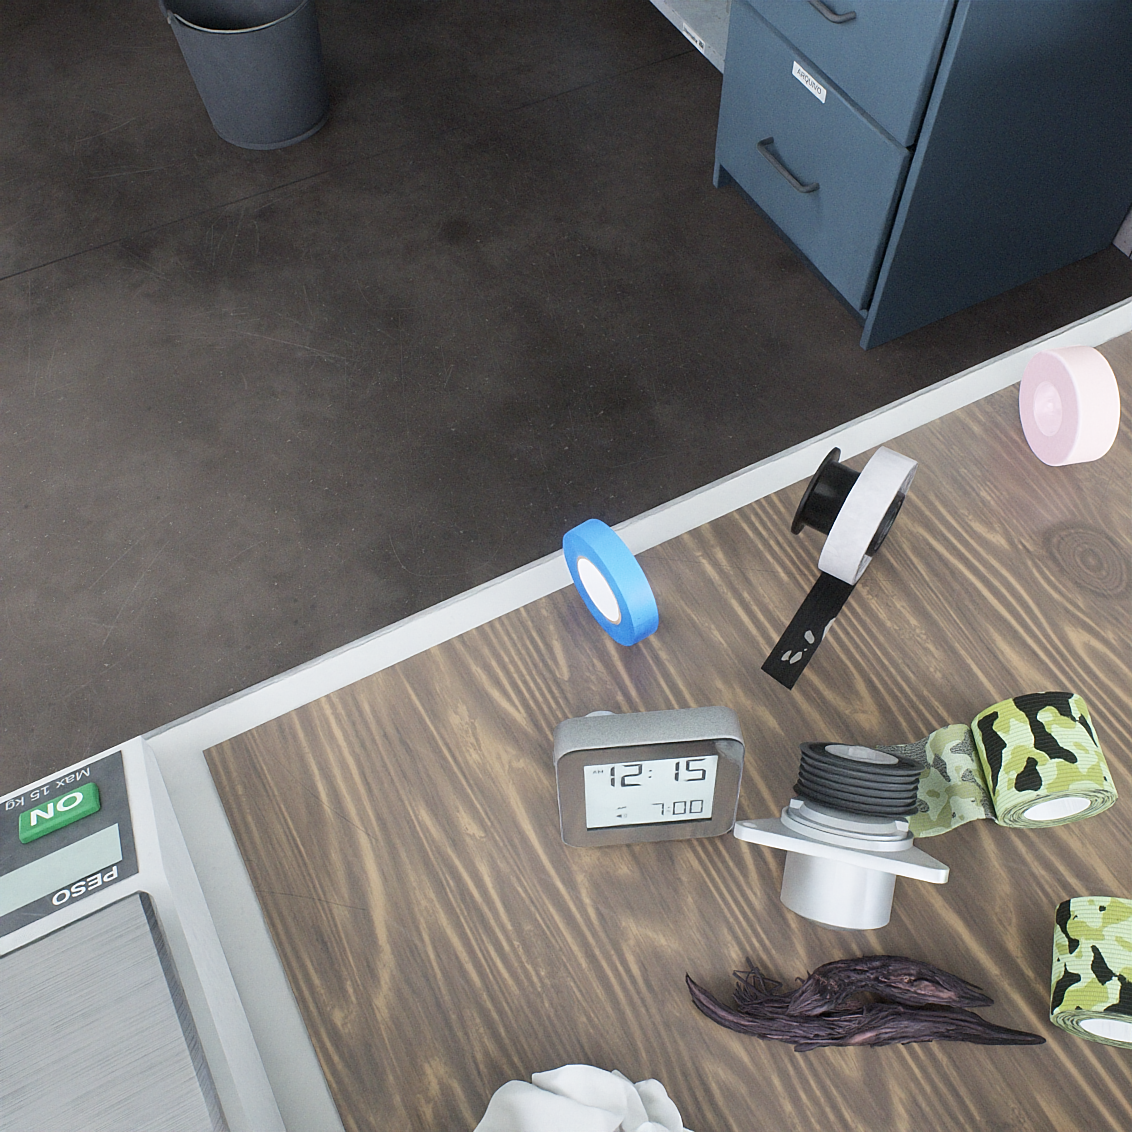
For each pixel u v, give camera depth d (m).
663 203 2.183
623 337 1.992
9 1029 0.420
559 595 0.631
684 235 2.133
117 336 2.003
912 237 1.766
